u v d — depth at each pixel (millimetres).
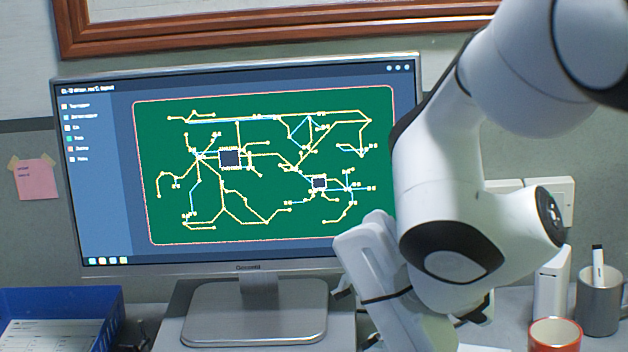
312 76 1125
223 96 1141
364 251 997
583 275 1323
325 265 1211
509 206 824
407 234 817
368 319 1419
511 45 610
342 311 1276
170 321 1287
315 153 1158
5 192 1478
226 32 1330
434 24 1302
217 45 1336
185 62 1368
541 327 1198
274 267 1217
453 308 928
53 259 1525
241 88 1136
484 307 930
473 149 861
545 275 1267
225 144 1162
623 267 1466
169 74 1137
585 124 1368
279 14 1317
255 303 1296
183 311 1313
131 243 1219
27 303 1491
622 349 1256
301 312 1260
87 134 1170
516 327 1351
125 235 1216
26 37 1366
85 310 1487
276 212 1189
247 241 1206
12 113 1419
